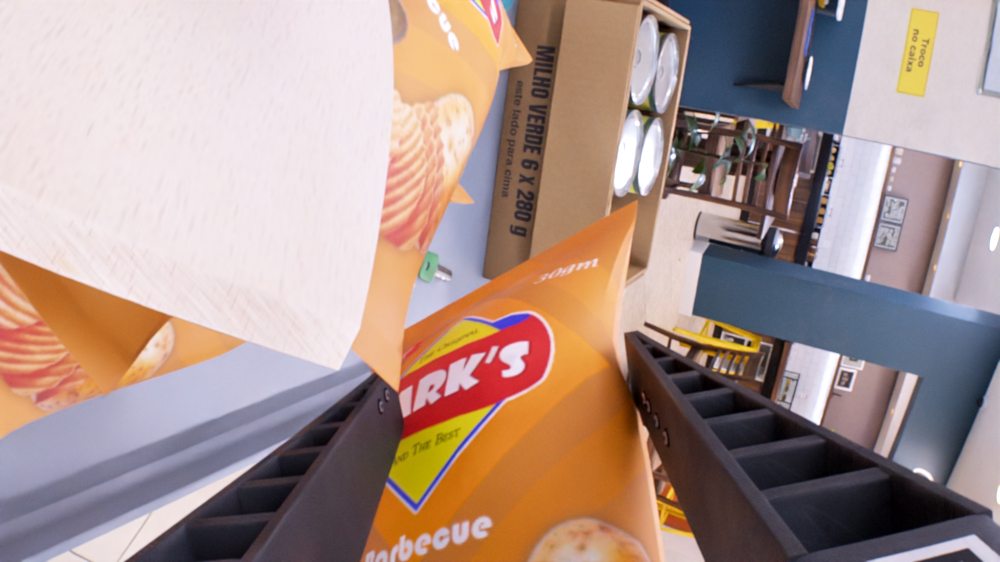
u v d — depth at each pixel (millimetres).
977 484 4796
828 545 80
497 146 598
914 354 5485
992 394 5086
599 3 528
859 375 8825
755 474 93
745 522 80
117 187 79
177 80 92
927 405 5573
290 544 95
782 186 3607
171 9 97
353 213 104
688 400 120
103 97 83
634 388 172
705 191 3905
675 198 5183
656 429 144
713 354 6699
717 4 2500
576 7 535
